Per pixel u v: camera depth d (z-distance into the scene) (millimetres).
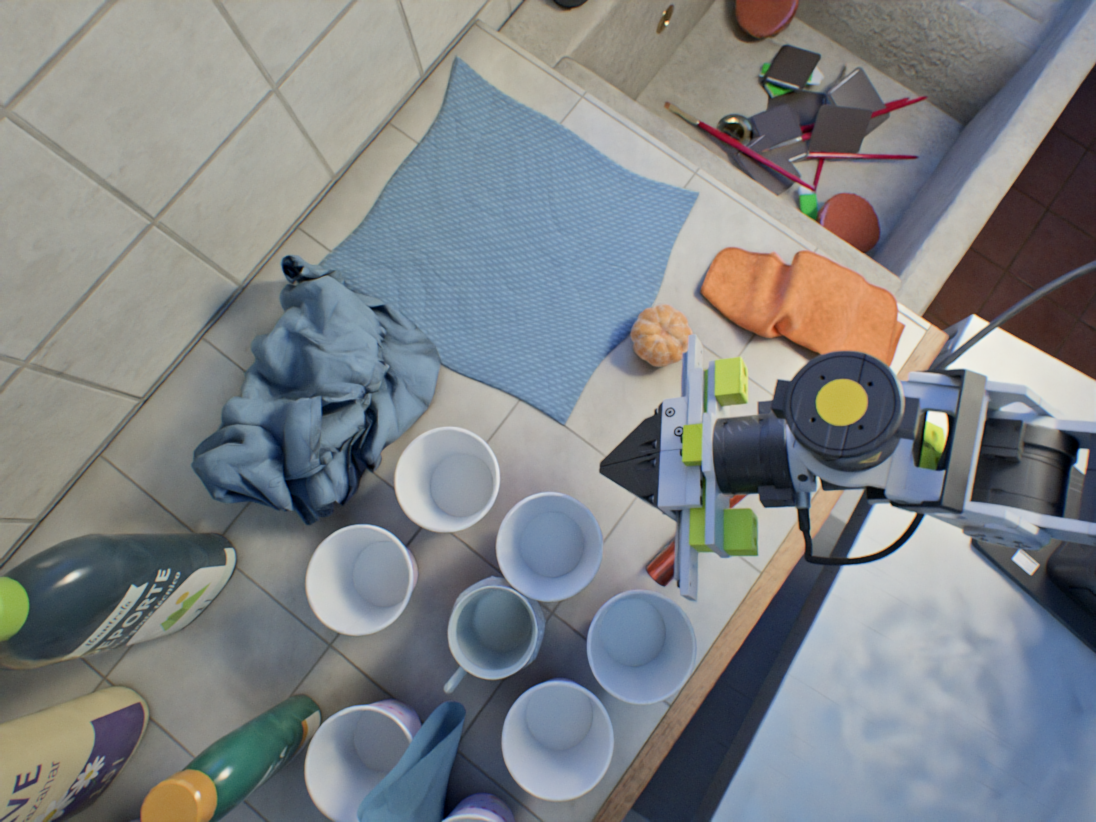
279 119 609
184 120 526
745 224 718
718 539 470
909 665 660
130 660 646
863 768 644
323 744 569
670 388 688
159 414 687
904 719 652
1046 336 1621
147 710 631
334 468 619
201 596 616
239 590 656
